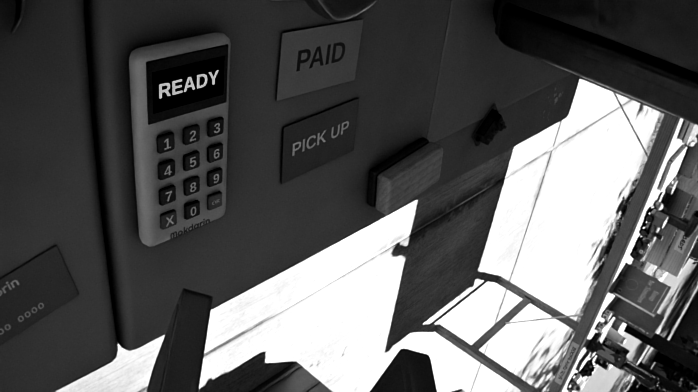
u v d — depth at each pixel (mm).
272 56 511
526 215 3604
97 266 467
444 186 2602
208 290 581
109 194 453
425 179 735
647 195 2240
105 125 424
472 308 3611
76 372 496
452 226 2850
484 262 3406
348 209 702
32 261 418
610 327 2973
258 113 528
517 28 661
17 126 370
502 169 3007
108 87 410
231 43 472
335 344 2495
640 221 2319
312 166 614
